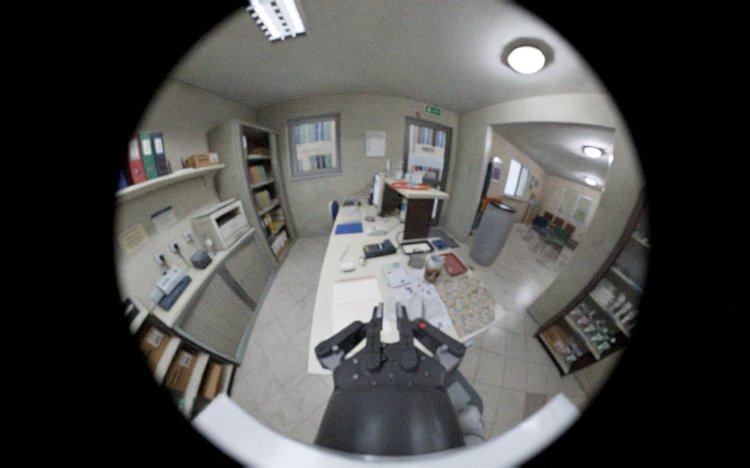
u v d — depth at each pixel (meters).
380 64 0.661
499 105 0.829
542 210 3.163
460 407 0.187
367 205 1.600
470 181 1.830
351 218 1.167
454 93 0.997
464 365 0.620
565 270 0.505
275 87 0.662
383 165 1.944
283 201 1.737
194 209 0.453
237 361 0.385
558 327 0.393
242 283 0.787
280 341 0.729
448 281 0.576
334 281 0.575
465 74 0.583
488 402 0.293
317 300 0.475
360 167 1.894
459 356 0.066
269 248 1.333
